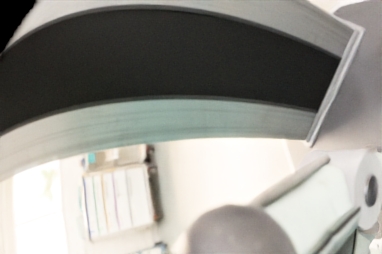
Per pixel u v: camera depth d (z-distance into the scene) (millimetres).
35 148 192
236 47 300
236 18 262
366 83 417
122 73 227
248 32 290
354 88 440
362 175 51
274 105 425
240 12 258
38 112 166
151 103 288
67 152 239
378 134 431
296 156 609
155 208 3042
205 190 1652
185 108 329
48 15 80
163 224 2812
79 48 158
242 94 371
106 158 2395
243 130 430
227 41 285
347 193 50
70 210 2288
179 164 1990
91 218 2099
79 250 2379
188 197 1941
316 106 487
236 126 414
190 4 212
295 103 451
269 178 1103
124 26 181
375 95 411
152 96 280
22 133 160
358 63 415
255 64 341
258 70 352
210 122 376
